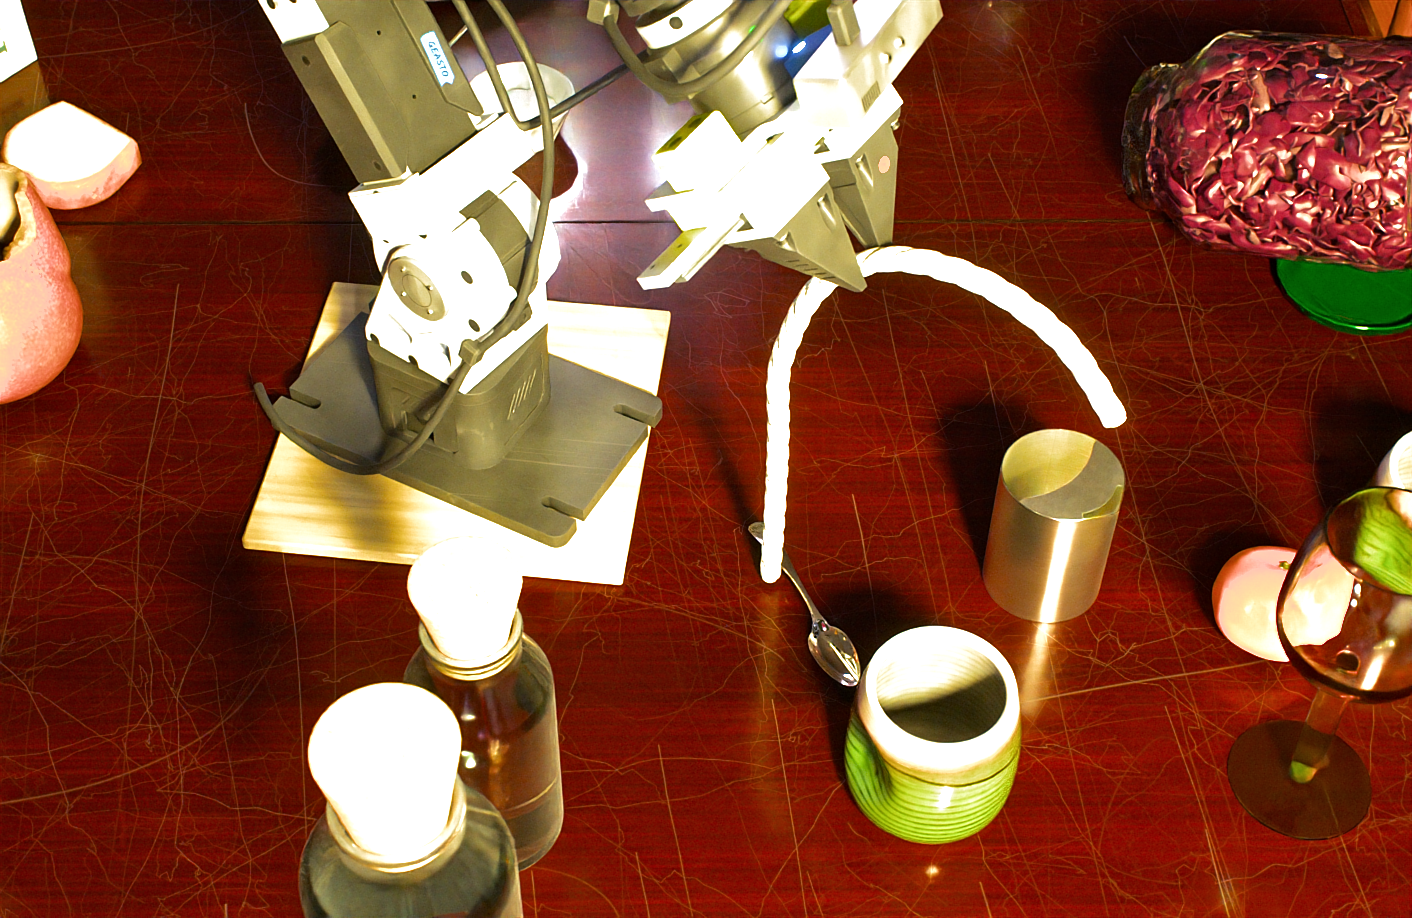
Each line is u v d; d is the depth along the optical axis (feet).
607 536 3.827
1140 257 4.430
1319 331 4.276
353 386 4.047
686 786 3.484
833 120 2.736
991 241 4.462
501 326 3.598
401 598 3.760
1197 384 4.164
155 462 3.987
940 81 4.857
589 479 3.882
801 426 4.071
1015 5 5.074
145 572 3.796
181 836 3.406
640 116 4.753
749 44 2.703
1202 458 4.022
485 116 3.580
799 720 3.581
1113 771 3.514
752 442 4.040
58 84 4.814
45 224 3.995
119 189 4.553
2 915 3.301
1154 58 4.928
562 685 3.628
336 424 3.975
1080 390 4.149
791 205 2.926
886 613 3.747
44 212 3.996
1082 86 4.849
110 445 4.017
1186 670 3.664
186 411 4.083
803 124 2.893
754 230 2.931
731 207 2.879
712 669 3.655
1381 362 4.213
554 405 4.016
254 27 4.978
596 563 3.782
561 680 3.635
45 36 4.944
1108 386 3.026
